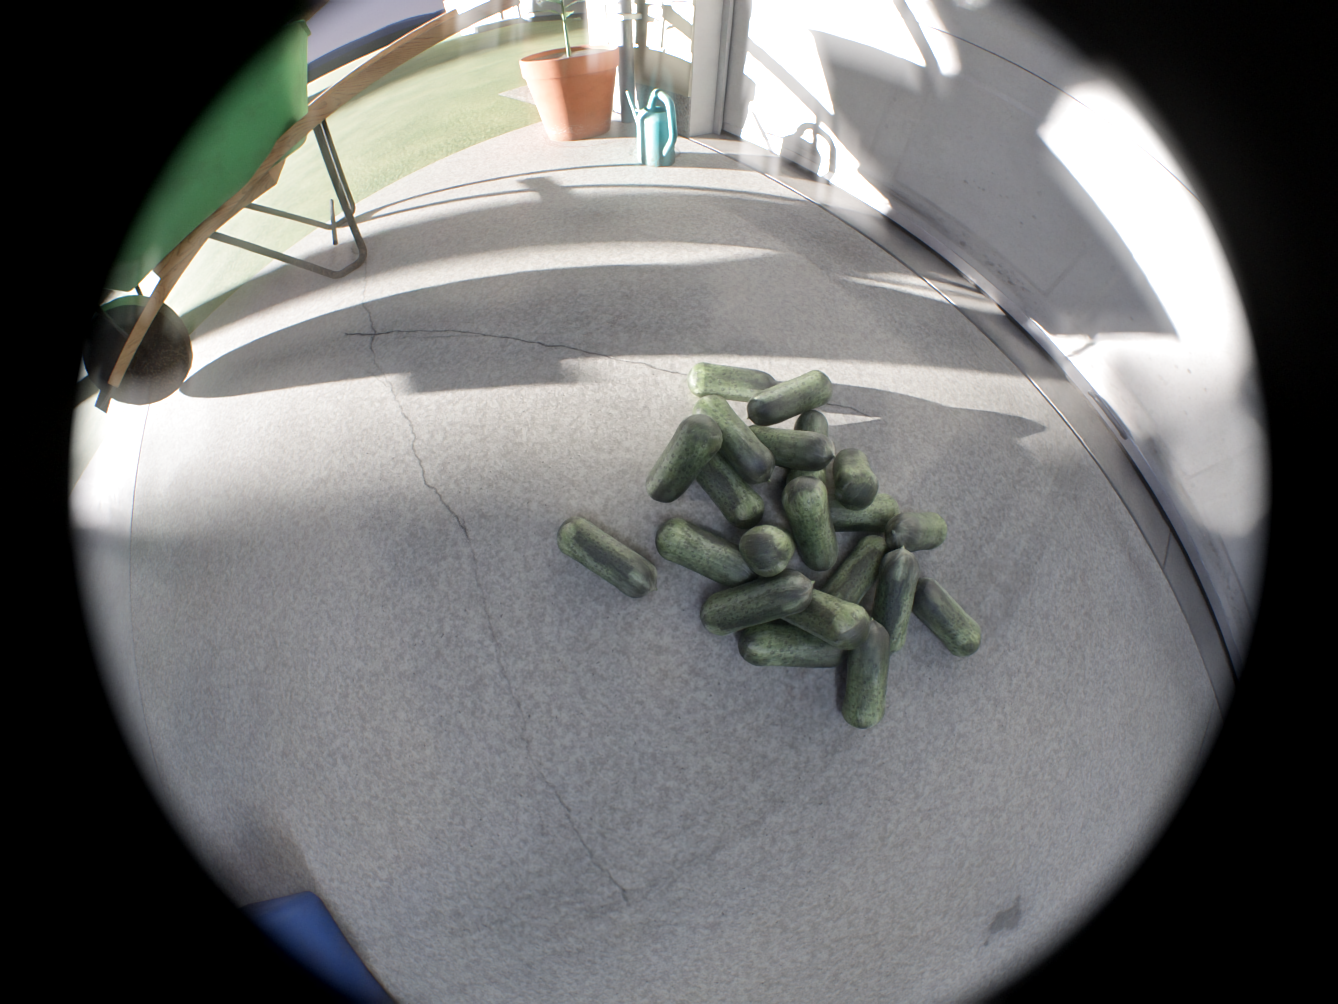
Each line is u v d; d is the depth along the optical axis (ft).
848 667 1.335
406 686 1.389
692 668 1.476
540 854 1.148
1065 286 1.783
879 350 2.132
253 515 1.653
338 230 2.867
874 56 1.705
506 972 0.869
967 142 1.713
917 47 1.426
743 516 1.548
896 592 1.328
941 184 2.119
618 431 1.873
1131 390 1.663
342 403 1.951
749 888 1.104
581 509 1.721
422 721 1.336
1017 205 1.734
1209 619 1.371
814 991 0.839
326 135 2.038
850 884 1.083
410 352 2.090
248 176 1.305
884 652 1.253
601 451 1.831
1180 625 1.395
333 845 1.026
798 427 1.768
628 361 2.039
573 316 2.173
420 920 0.936
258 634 1.395
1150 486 1.768
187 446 1.846
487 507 1.716
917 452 1.867
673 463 1.496
